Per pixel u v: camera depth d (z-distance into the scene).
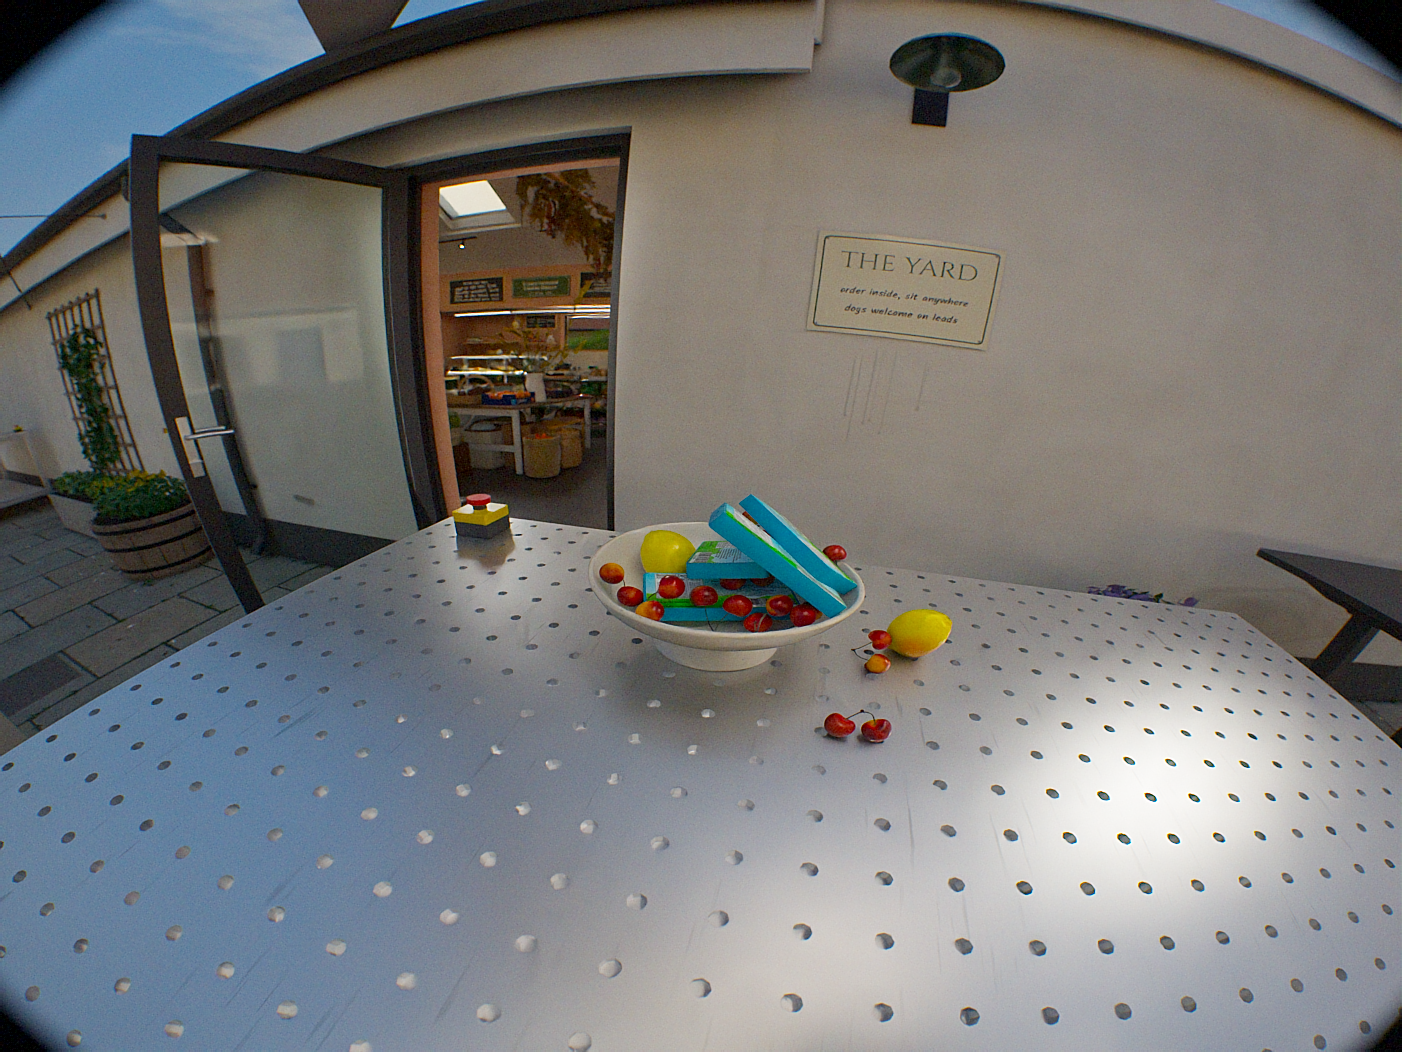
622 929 0.218
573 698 0.419
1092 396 1.137
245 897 0.186
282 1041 0.112
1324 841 0.218
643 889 0.246
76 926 0.120
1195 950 0.169
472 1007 0.159
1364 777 0.270
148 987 0.109
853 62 0.790
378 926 0.193
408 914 0.205
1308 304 0.808
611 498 1.677
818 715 0.417
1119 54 0.600
